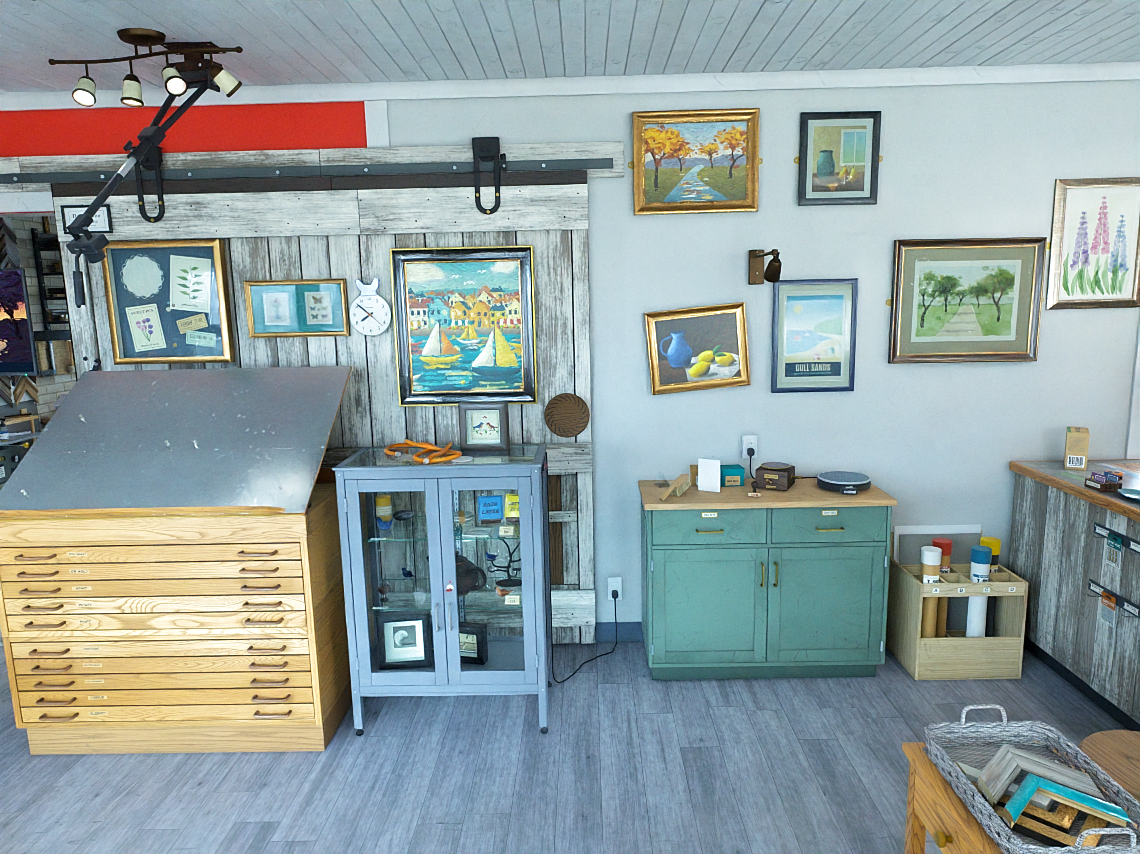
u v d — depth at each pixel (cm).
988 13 280.5
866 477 354.0
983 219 359.3
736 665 350.3
